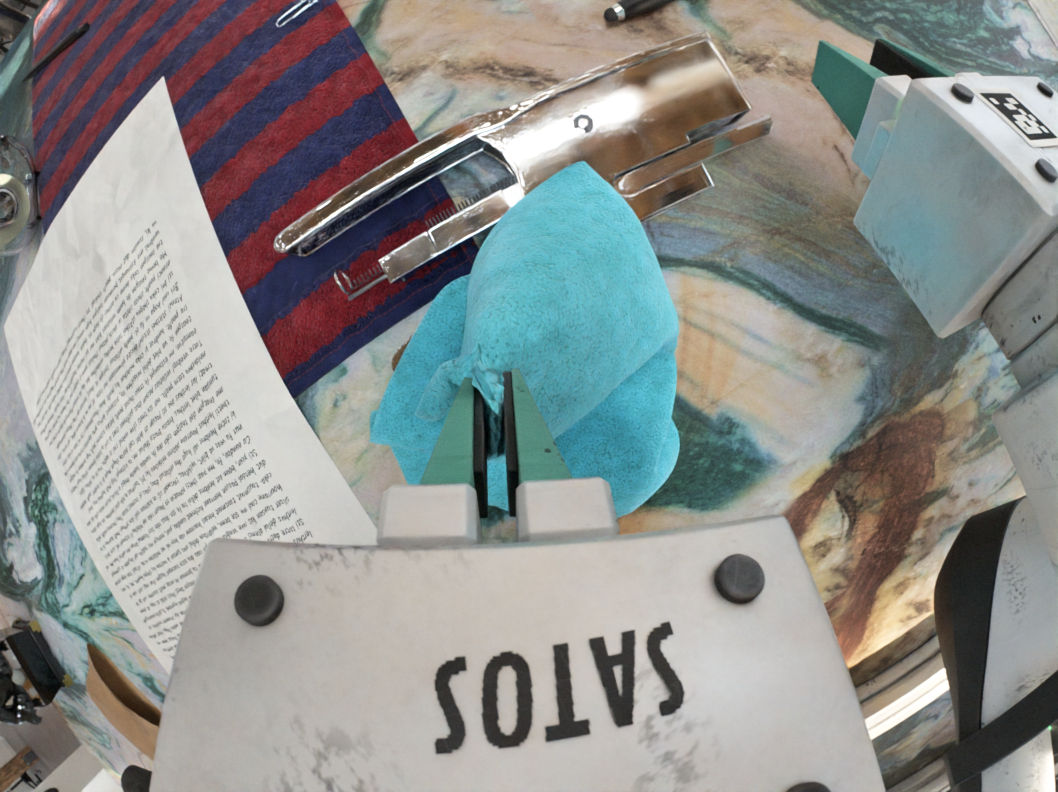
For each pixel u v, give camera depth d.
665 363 0.186
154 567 0.237
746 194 0.178
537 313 0.112
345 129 0.182
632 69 0.154
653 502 0.201
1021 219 0.052
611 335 0.134
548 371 0.118
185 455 0.214
